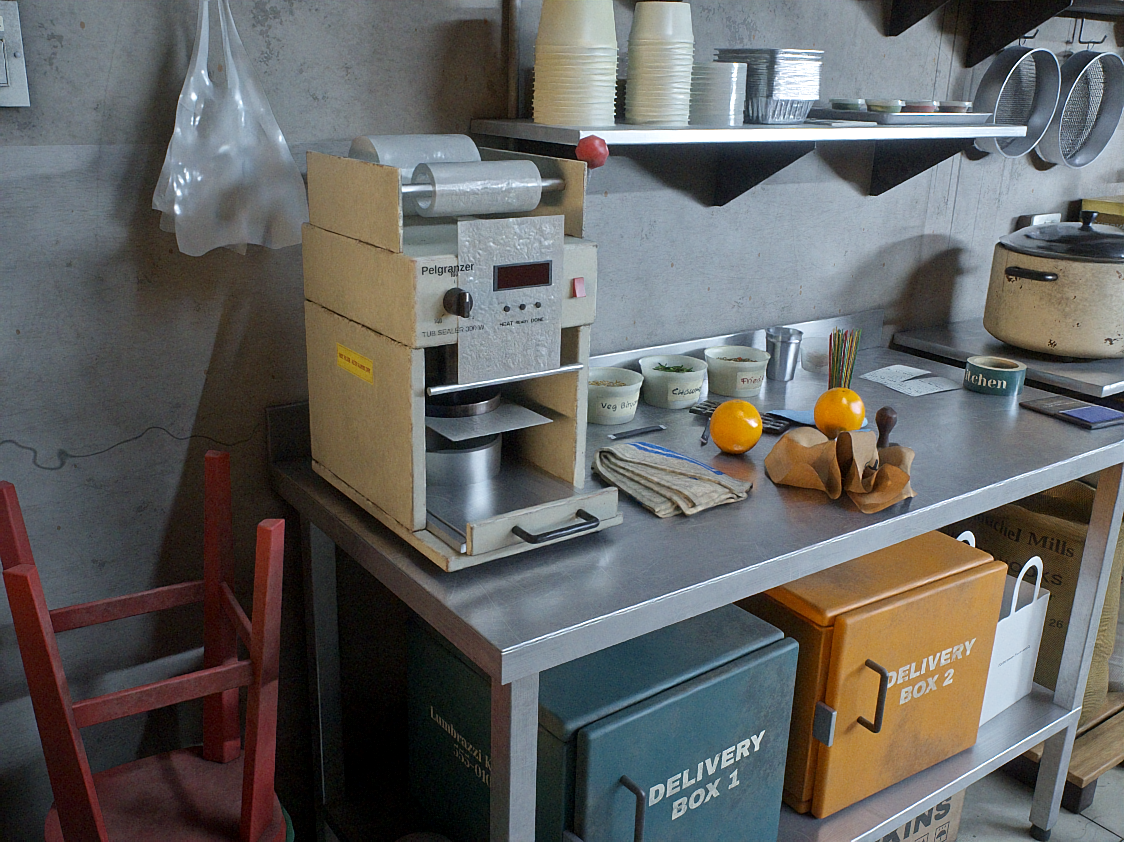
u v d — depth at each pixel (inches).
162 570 57.61
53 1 47.24
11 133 47.70
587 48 55.03
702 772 55.54
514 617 43.28
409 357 45.36
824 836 63.67
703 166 72.56
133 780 55.21
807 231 80.53
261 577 46.14
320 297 52.04
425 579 46.24
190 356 55.28
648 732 51.79
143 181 51.55
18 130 47.82
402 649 68.75
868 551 53.72
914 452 58.14
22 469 51.92
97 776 55.43
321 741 63.66
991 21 83.60
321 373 53.52
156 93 50.80
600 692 52.33
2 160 47.78
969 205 91.78
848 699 62.56
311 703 63.81
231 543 54.77
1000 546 86.63
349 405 51.31
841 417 64.00
